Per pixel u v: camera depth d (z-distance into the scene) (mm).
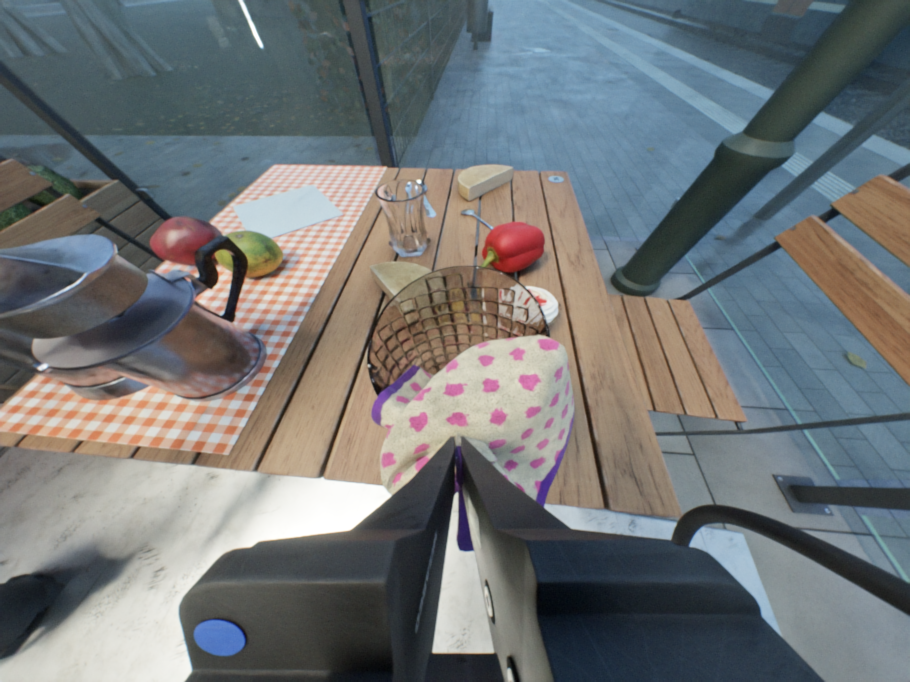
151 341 201
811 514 783
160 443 263
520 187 553
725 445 899
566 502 228
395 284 346
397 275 357
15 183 540
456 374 128
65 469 337
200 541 291
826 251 463
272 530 295
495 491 71
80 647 247
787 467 856
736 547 278
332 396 289
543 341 124
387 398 137
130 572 277
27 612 248
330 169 619
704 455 882
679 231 1009
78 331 179
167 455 257
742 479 839
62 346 198
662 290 1327
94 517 306
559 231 459
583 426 265
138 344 198
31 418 281
